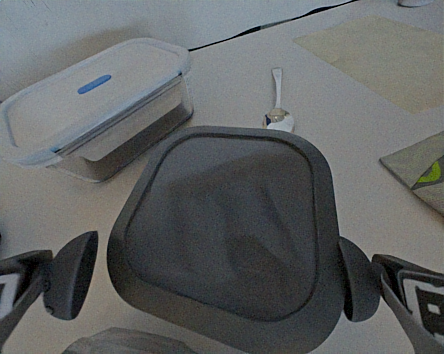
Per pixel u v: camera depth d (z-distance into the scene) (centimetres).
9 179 22.0
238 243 7.5
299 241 7.2
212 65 30.6
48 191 19.8
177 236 8.1
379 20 30.3
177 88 16.5
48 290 5.5
